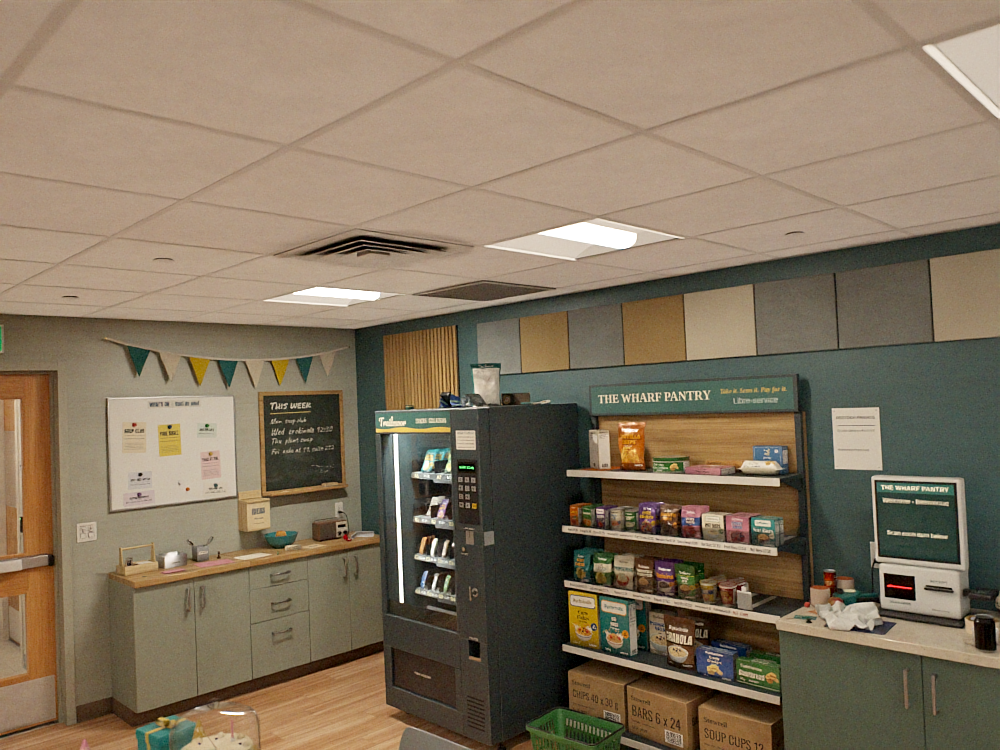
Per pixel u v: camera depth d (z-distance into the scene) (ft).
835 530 11.836
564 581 14.070
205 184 7.121
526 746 13.700
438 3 4.072
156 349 16.896
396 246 10.188
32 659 15.352
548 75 5.048
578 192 7.946
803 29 4.530
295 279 12.518
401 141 6.192
